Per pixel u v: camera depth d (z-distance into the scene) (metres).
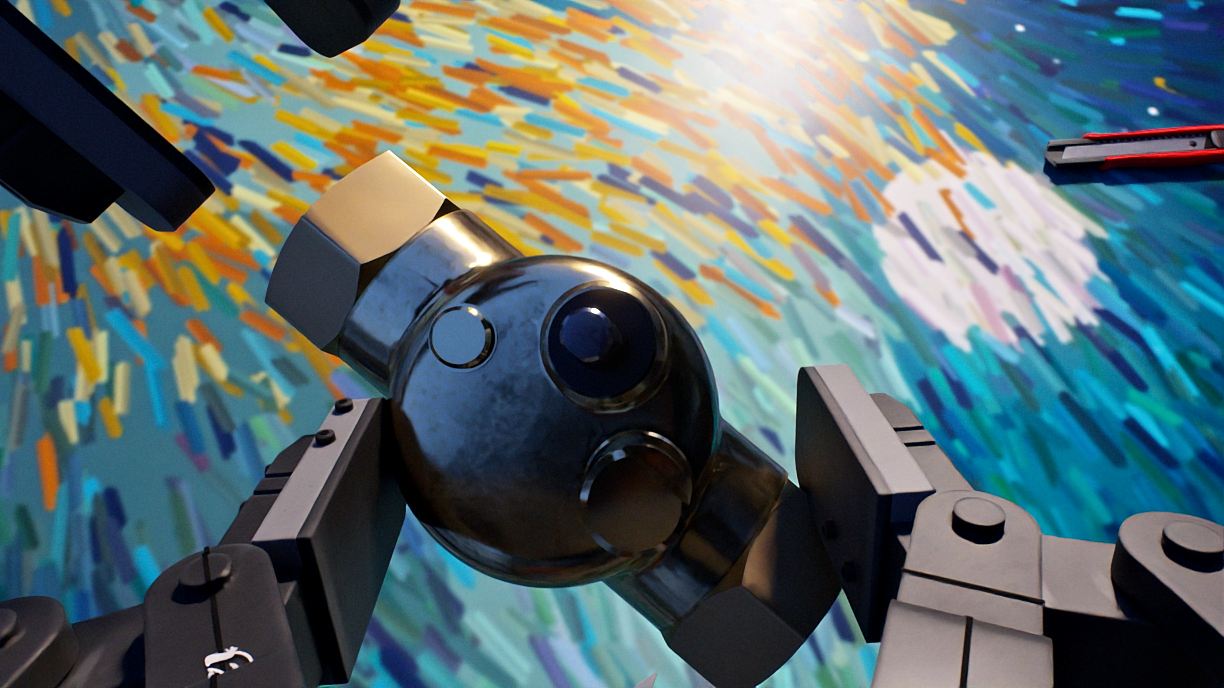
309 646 0.091
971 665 0.060
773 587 0.117
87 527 0.468
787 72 0.594
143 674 0.078
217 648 0.073
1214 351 0.507
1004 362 0.505
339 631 0.097
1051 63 0.596
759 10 0.617
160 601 0.080
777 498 0.124
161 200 0.088
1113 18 0.613
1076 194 0.552
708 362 0.129
